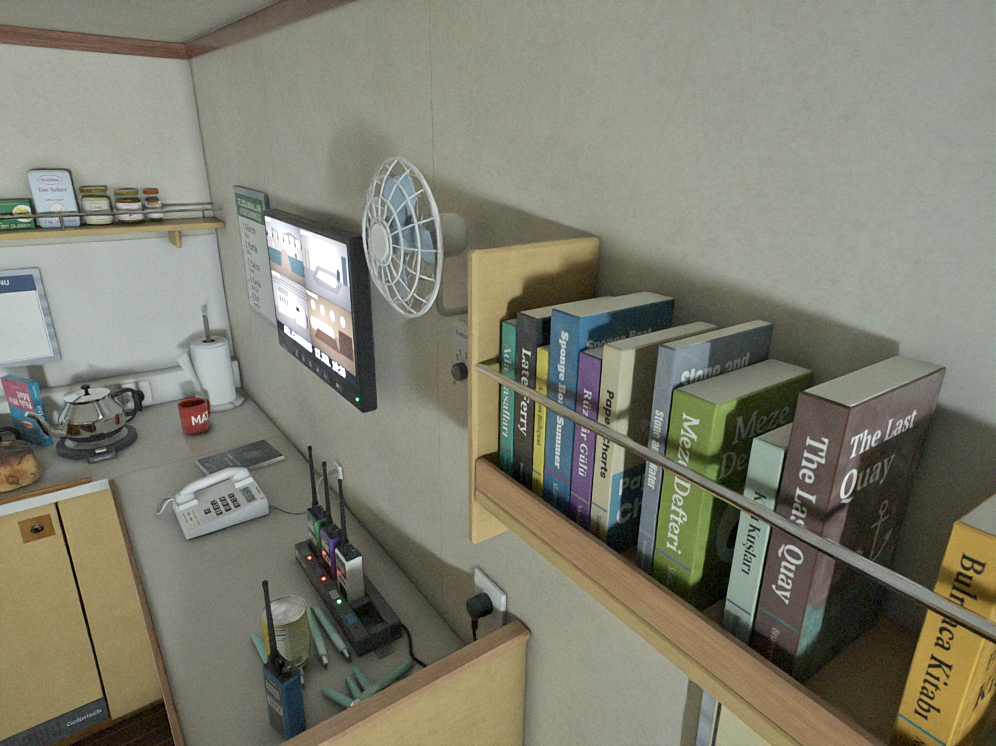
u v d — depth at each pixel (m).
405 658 1.160
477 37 0.810
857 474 0.401
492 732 1.016
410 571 1.356
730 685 0.447
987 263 0.421
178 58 2.018
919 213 0.446
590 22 0.653
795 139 0.505
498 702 1.002
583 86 0.678
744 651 0.434
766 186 0.532
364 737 0.853
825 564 0.414
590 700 0.893
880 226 0.467
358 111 1.129
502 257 0.625
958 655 0.347
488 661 0.945
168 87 2.030
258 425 2.067
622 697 0.831
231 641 1.198
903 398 0.407
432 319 1.056
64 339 2.064
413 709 0.892
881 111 0.453
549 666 0.965
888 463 0.425
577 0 0.662
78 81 1.901
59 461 1.838
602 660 0.851
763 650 0.451
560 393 0.582
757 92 0.523
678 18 0.570
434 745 0.942
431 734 0.931
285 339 1.523
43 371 2.058
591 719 0.900
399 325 1.165
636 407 0.538
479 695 0.969
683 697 0.736
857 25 0.456
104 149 1.982
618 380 0.516
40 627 1.787
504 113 0.795
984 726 0.408
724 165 0.560
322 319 1.275
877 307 0.479
